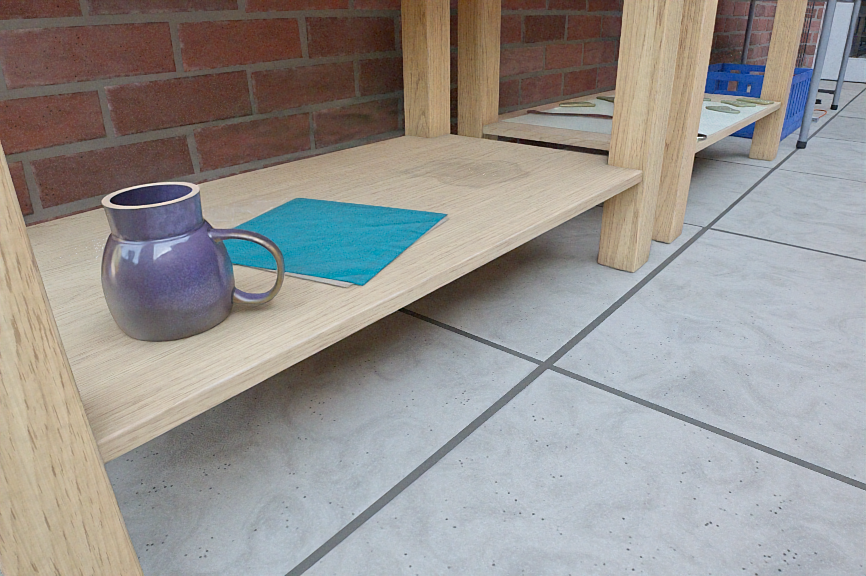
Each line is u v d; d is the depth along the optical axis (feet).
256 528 1.492
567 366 2.176
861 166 5.024
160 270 1.252
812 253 3.163
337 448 1.775
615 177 2.605
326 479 1.655
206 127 2.811
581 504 1.556
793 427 1.819
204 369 1.220
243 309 1.472
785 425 1.829
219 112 2.833
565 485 1.622
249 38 2.850
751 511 1.512
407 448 1.772
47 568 0.967
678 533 1.456
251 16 2.832
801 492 1.566
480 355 2.253
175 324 1.301
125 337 1.348
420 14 3.223
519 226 2.015
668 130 3.085
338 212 2.158
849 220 3.665
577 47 5.376
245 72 2.882
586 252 3.208
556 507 1.549
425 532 1.480
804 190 4.307
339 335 1.417
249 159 3.036
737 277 2.883
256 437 1.824
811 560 1.362
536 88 5.008
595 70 5.771
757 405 1.930
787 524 1.467
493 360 2.219
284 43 3.012
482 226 2.020
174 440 1.811
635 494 1.583
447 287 2.823
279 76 3.038
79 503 0.986
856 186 4.411
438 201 2.298
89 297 1.548
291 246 1.846
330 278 1.616
